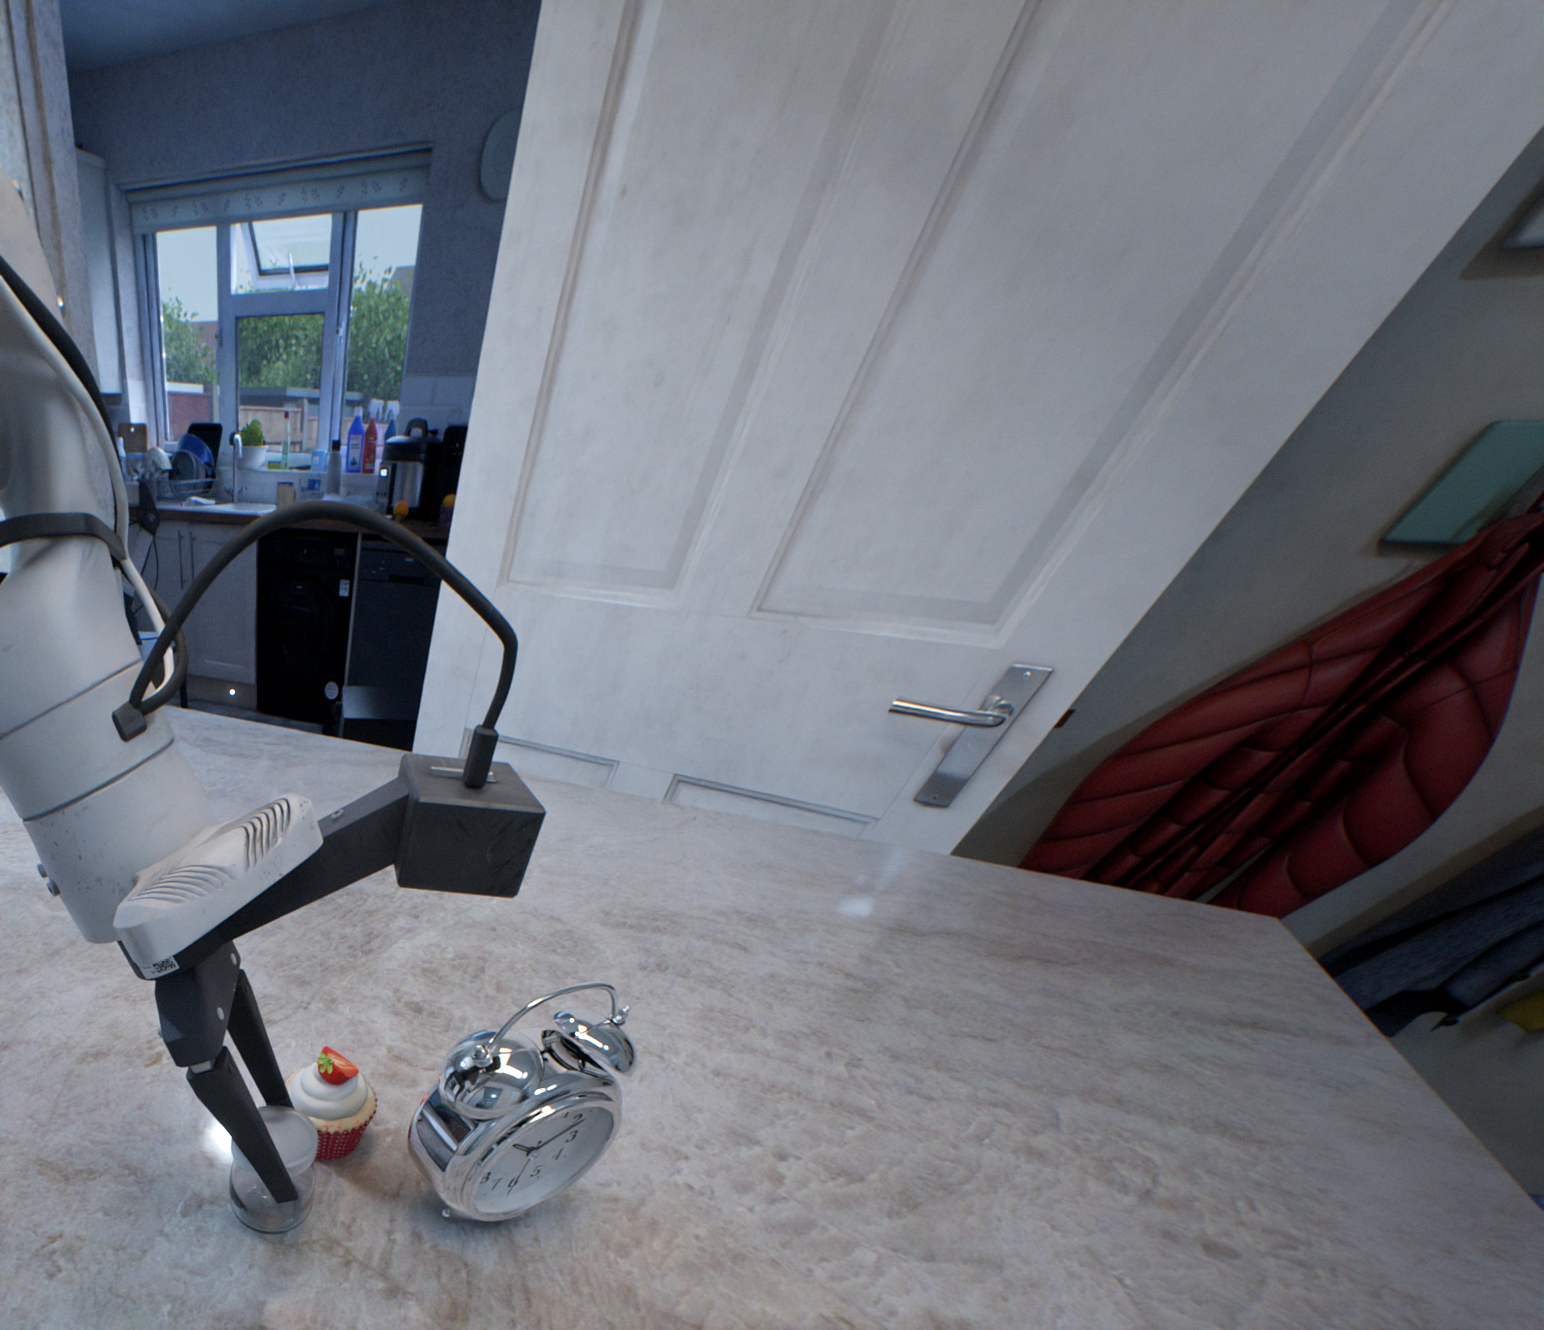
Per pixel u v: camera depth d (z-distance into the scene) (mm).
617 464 909
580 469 934
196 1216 431
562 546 994
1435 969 829
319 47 2777
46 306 177
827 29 650
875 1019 581
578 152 779
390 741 2452
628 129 752
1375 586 753
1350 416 701
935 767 889
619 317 834
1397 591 706
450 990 605
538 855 797
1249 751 803
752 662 939
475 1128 342
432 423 3326
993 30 603
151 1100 504
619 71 735
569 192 799
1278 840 870
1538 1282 405
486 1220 395
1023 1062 543
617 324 838
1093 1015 587
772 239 736
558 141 783
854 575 839
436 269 3004
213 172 3203
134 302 3710
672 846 817
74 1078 520
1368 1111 506
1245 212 585
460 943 660
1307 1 528
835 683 901
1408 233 550
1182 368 643
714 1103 507
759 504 850
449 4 2563
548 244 832
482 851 235
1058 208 632
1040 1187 453
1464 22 501
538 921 691
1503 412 663
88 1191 444
